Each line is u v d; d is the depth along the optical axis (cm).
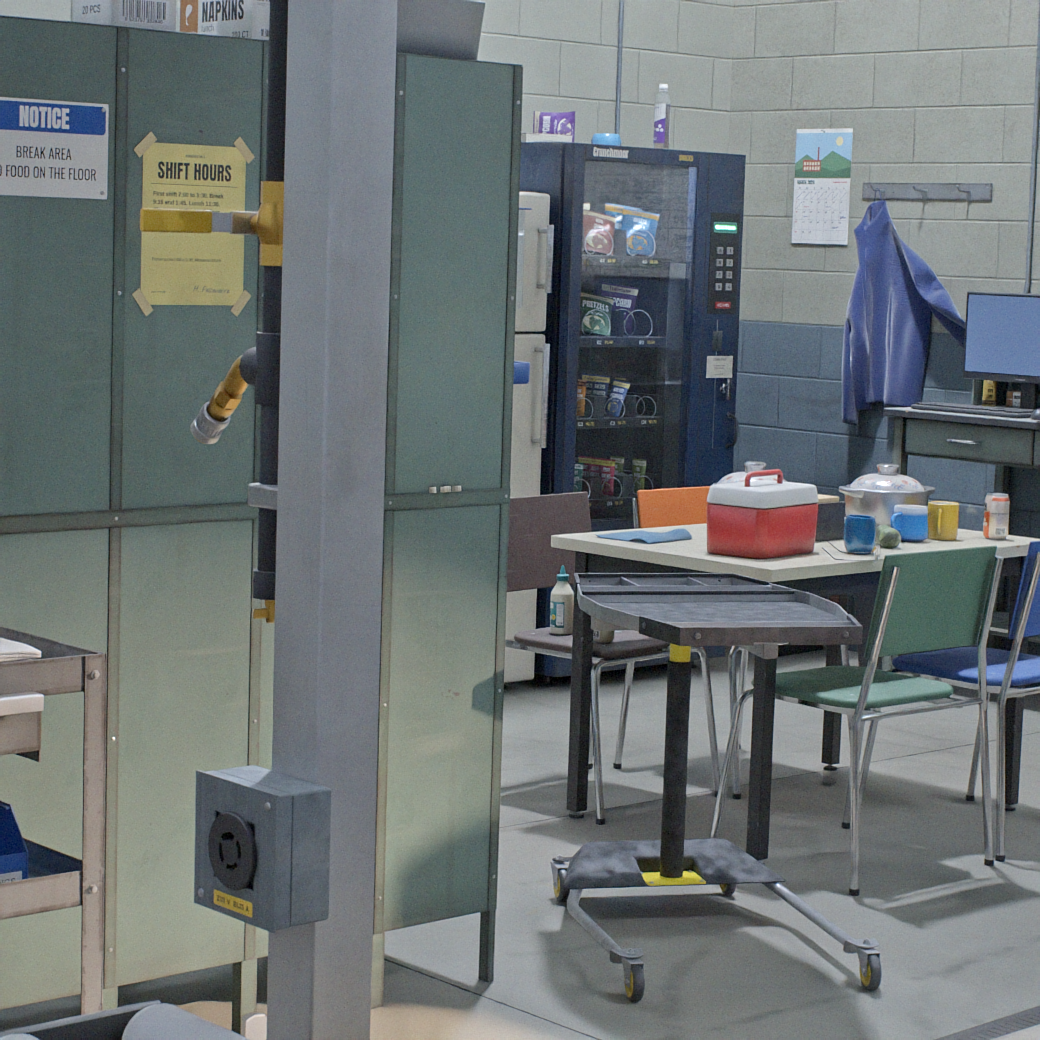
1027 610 611.3
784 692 598.2
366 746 191.1
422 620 478.6
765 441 964.1
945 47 889.0
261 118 441.2
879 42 911.6
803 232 943.1
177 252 432.4
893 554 573.6
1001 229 874.6
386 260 187.5
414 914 485.1
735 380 872.3
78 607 426.5
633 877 546.3
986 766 608.0
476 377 481.4
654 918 552.3
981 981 511.3
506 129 480.0
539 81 901.8
